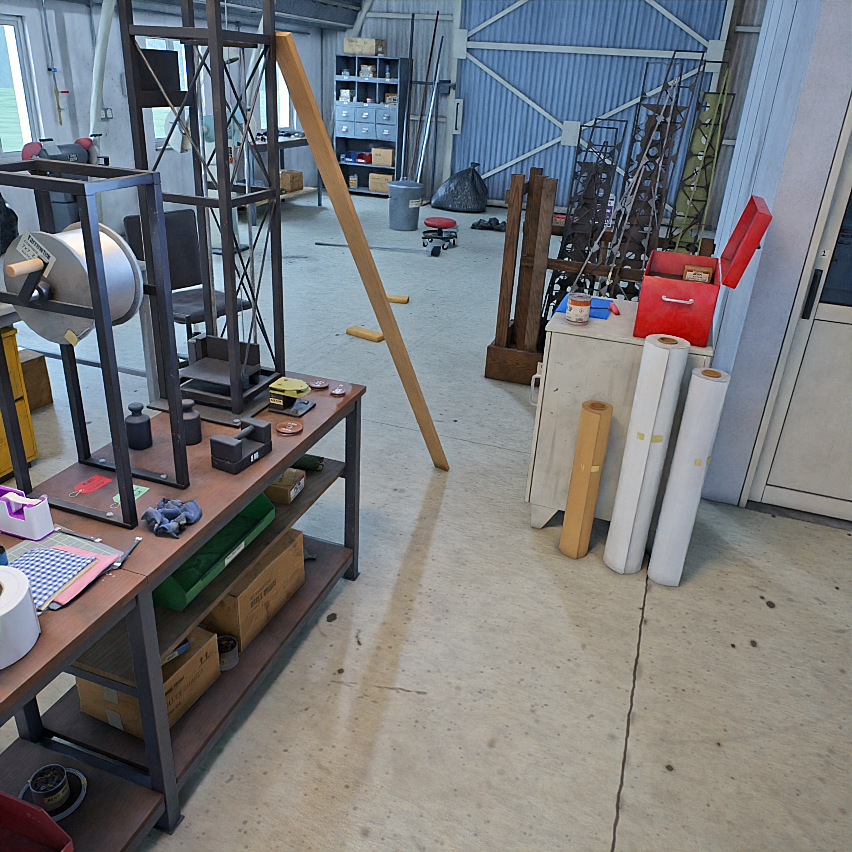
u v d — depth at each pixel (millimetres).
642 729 2107
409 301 5887
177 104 1982
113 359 1432
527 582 2692
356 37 10164
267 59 1929
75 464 1826
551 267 4308
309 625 2422
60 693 2110
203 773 1899
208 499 1714
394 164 10358
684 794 1921
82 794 1670
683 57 8850
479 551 2850
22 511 1562
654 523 2832
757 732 2120
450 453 3572
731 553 2931
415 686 2207
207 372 2186
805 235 2769
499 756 1996
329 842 1749
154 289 1555
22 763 1743
